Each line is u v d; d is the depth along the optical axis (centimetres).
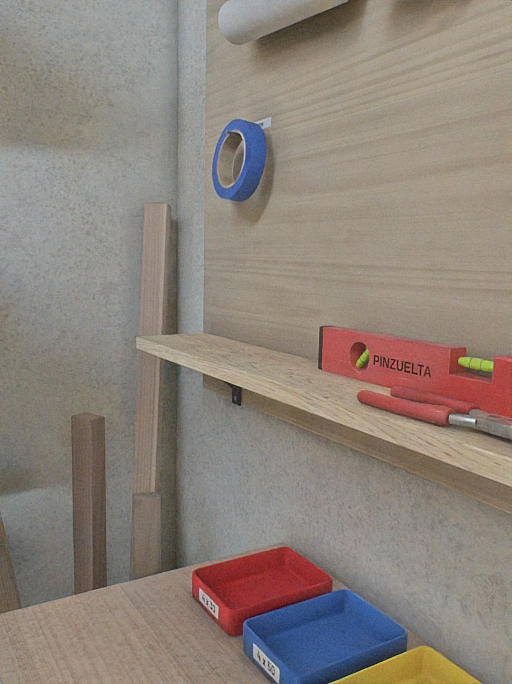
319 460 90.4
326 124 78.8
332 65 77.2
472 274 60.8
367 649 64.9
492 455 44.0
